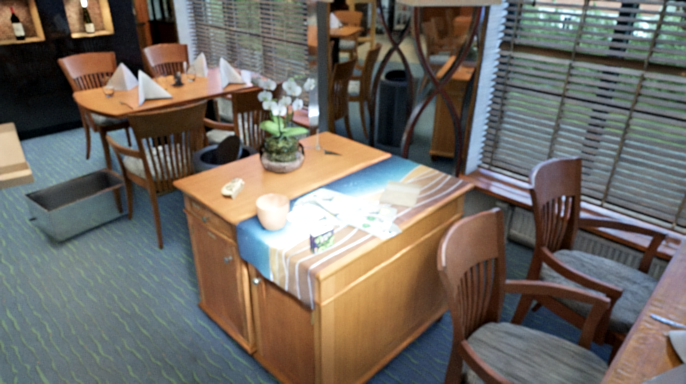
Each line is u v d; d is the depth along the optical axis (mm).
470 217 1577
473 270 1611
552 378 1489
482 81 2921
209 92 3514
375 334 1909
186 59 4518
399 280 1903
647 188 2563
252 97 3054
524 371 1512
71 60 3873
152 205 2882
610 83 2541
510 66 2902
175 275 2722
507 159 3114
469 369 1526
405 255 1863
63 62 3797
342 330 1708
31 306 2470
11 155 3936
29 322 2364
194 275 2724
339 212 1764
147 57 4268
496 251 1647
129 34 4962
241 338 2135
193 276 2716
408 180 2072
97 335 2290
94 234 3104
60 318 2393
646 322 1356
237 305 2048
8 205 3440
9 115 4426
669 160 2463
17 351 2193
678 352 1221
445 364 2155
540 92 2908
